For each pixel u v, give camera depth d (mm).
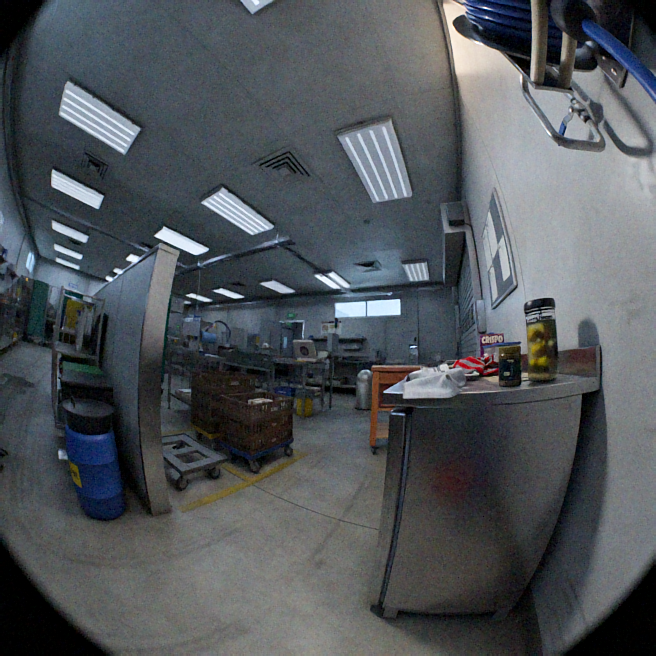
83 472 440
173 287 8036
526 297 916
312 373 6933
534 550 243
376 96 1571
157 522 629
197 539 639
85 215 2735
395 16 844
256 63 1236
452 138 1874
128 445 862
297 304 8186
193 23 739
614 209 234
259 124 1877
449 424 489
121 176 2144
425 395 523
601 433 255
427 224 3525
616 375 247
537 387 406
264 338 7490
